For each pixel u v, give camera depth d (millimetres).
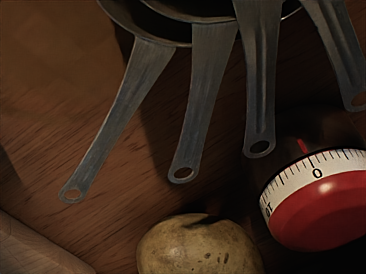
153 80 204
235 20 187
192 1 193
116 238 364
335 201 242
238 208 345
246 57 194
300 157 256
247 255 306
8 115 271
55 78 253
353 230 259
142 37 192
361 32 241
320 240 265
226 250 301
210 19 188
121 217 345
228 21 187
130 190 324
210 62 197
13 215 337
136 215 345
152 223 353
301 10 230
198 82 203
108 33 235
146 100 268
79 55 243
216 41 191
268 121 219
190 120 217
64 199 256
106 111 272
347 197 241
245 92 267
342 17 180
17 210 334
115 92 262
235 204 341
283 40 243
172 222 313
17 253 339
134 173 312
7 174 306
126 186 321
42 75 252
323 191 243
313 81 263
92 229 354
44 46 239
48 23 229
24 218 341
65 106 268
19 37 234
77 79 254
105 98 265
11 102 264
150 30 197
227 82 261
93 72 251
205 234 302
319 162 249
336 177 241
